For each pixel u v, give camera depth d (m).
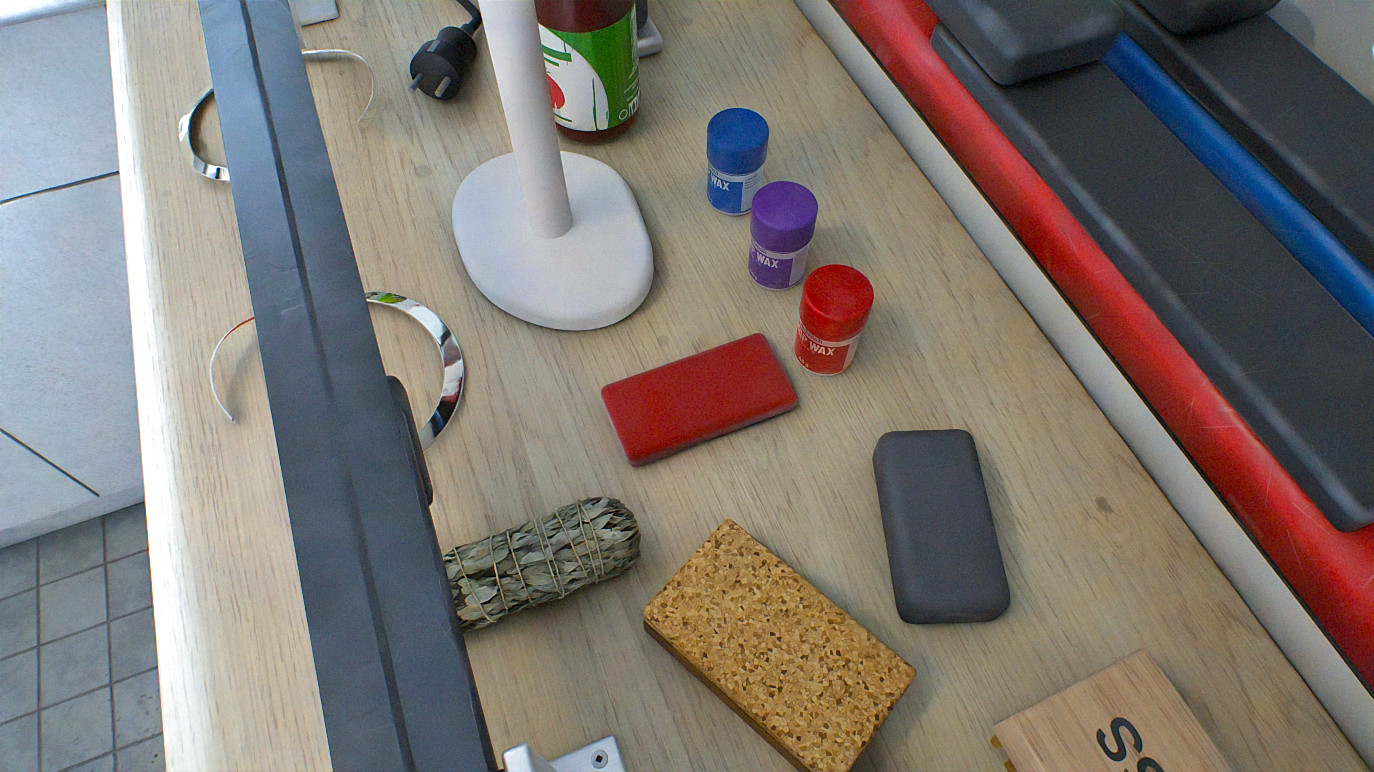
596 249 0.502
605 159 0.565
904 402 0.469
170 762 0.373
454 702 0.269
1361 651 0.199
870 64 0.586
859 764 0.373
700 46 0.625
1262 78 0.265
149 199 0.544
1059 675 0.394
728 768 0.372
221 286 0.508
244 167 0.387
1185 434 0.230
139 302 0.502
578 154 0.543
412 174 0.557
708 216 0.539
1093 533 0.430
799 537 0.428
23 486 1.159
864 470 0.447
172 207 0.541
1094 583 0.416
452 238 0.529
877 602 0.411
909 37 0.297
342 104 0.591
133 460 1.203
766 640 0.372
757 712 0.357
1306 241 0.253
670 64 0.615
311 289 0.353
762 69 0.613
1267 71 0.266
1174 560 0.423
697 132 0.579
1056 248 0.257
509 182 0.530
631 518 0.413
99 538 1.369
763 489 0.441
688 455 0.451
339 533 0.298
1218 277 0.223
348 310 0.347
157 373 0.476
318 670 0.274
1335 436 0.199
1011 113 0.256
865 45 0.319
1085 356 0.471
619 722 0.382
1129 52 0.293
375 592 0.287
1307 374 0.208
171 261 0.518
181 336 0.490
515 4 0.375
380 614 0.283
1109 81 0.263
